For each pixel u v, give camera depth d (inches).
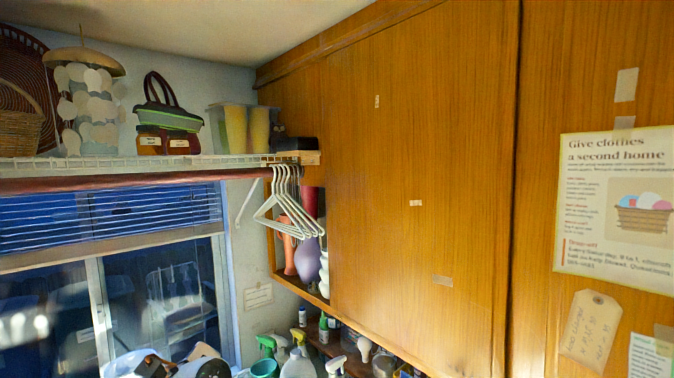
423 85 24.75
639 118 15.43
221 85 45.95
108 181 27.59
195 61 43.34
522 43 19.71
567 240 18.18
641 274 15.86
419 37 24.57
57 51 27.26
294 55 40.15
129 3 28.19
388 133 28.14
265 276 53.27
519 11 19.34
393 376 38.94
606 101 16.30
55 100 34.10
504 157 20.74
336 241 36.03
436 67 23.69
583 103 17.03
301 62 37.82
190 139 40.09
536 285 20.56
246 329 51.58
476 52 21.22
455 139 23.12
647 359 16.18
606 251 16.89
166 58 40.97
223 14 30.53
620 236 16.41
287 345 52.17
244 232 50.11
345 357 44.51
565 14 17.55
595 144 16.80
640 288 15.89
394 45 26.55
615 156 16.23
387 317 30.79
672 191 14.83
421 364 28.37
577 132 17.36
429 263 26.15
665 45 14.57
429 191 25.39
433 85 24.06
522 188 20.60
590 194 17.19
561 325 19.02
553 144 18.97
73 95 28.06
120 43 37.44
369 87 29.36
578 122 17.28
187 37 35.96
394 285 29.58
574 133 17.44
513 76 19.85
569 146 17.68
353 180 32.56
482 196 21.97
